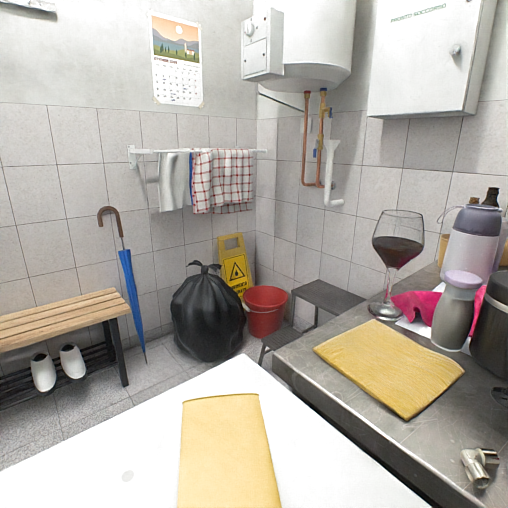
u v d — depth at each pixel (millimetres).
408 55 1036
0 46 1091
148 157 1566
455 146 1110
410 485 345
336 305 1444
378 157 1359
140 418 356
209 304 1587
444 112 1004
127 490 276
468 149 1078
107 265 1573
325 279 1756
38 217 1319
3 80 1123
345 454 315
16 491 270
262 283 2250
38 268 1369
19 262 1314
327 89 1382
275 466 302
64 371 1344
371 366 426
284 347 477
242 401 378
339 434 338
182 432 335
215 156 1500
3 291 1300
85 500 266
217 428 337
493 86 982
